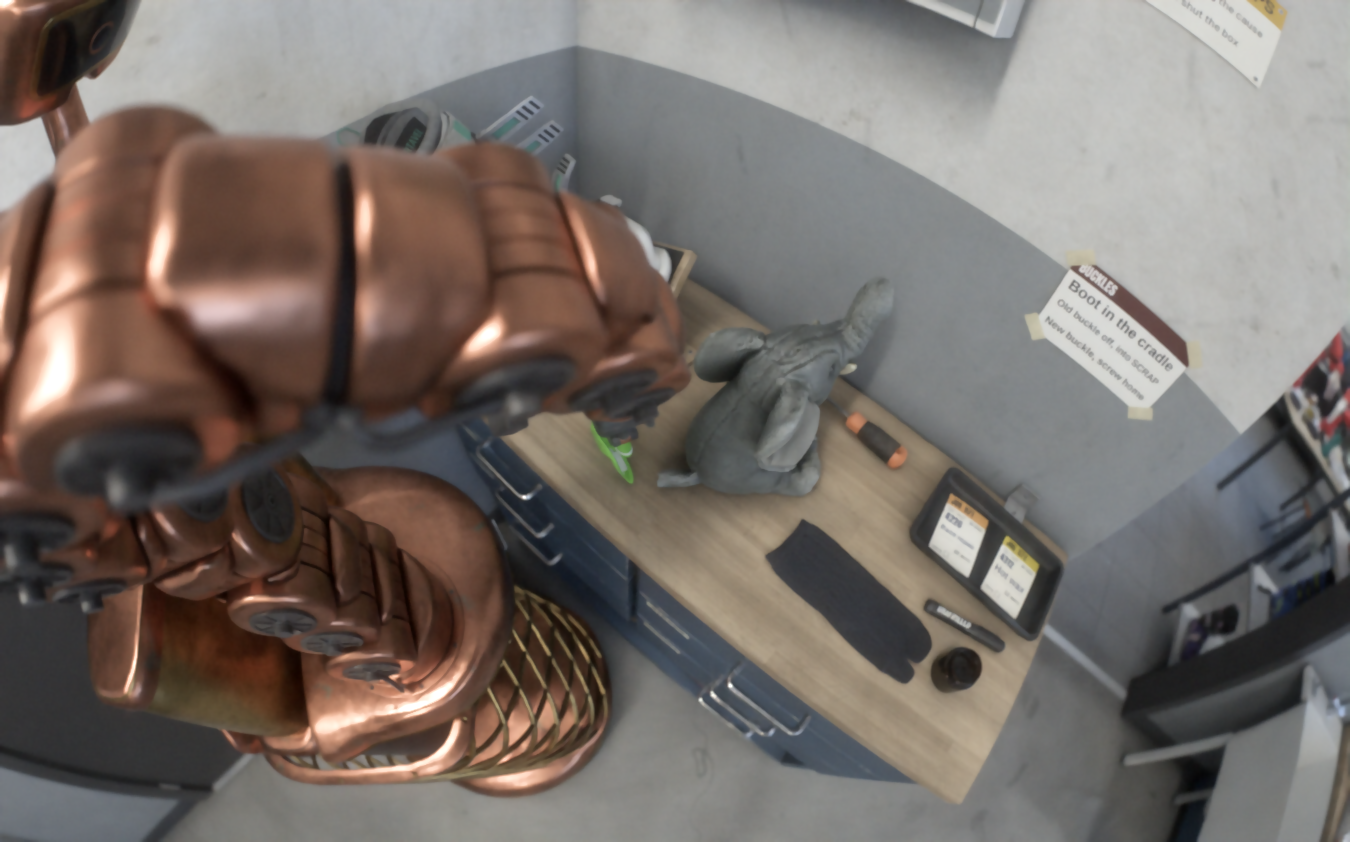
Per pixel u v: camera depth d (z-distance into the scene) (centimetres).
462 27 52.7
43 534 6.3
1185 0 16.1
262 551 24.7
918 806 111.7
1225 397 34.9
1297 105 12.3
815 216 64.9
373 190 10.8
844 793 115.0
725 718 84.9
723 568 59.7
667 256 60.0
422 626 45.6
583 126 81.9
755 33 51.2
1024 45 32.4
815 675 53.0
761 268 77.7
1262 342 28.2
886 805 112.5
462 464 119.8
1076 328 47.2
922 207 53.3
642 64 65.0
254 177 8.1
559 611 112.3
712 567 59.7
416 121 38.8
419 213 11.7
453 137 43.1
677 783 115.5
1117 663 135.2
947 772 46.1
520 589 94.1
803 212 65.7
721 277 84.9
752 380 53.7
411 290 11.8
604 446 65.1
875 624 56.5
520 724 104.1
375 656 38.0
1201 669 94.8
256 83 35.9
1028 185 42.2
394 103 43.3
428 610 46.8
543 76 69.5
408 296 11.7
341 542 35.2
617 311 19.0
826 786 116.3
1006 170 43.0
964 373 63.3
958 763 46.7
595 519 61.8
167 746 65.4
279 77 37.9
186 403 7.4
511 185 15.9
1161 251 34.3
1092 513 58.3
